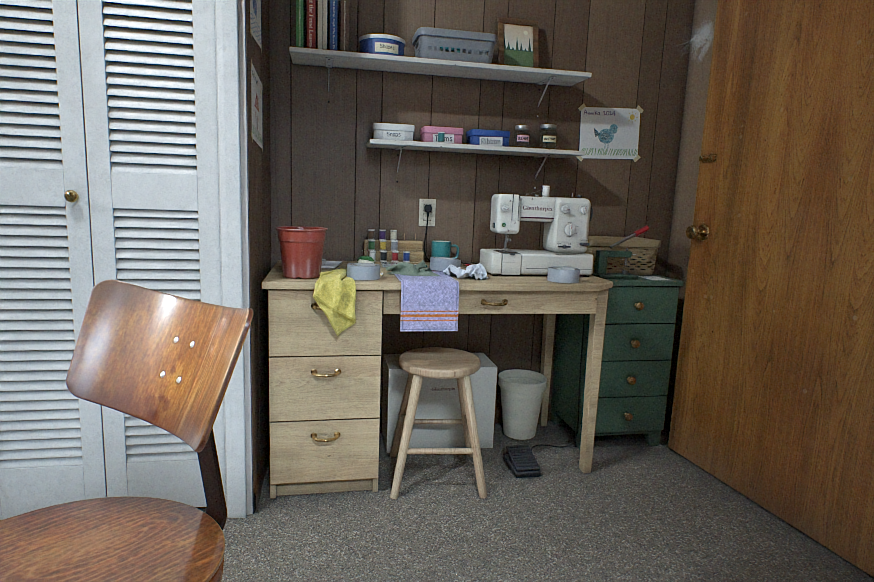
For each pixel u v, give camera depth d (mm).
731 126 2015
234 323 810
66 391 1643
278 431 1809
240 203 1591
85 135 1537
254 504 1784
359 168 2270
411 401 1893
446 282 1815
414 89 2259
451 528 1731
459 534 1702
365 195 2292
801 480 1765
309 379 1800
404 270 1967
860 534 1591
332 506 1827
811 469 1732
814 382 1720
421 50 2080
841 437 1641
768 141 1868
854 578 1568
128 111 1553
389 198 2313
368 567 1535
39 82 1503
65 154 1528
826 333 1682
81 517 904
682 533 1752
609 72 2399
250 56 1617
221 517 975
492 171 2375
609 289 2199
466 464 2151
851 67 1602
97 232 1575
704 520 1830
